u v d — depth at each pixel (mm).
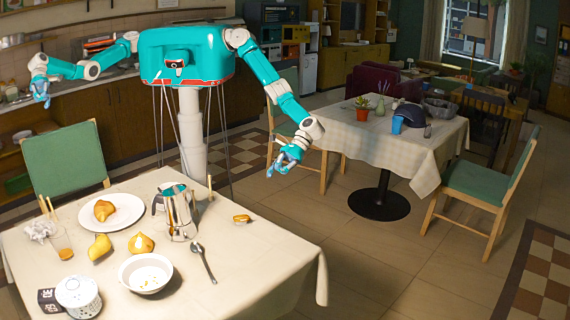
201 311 791
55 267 860
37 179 1435
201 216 1167
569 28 4468
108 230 1026
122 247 987
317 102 4968
